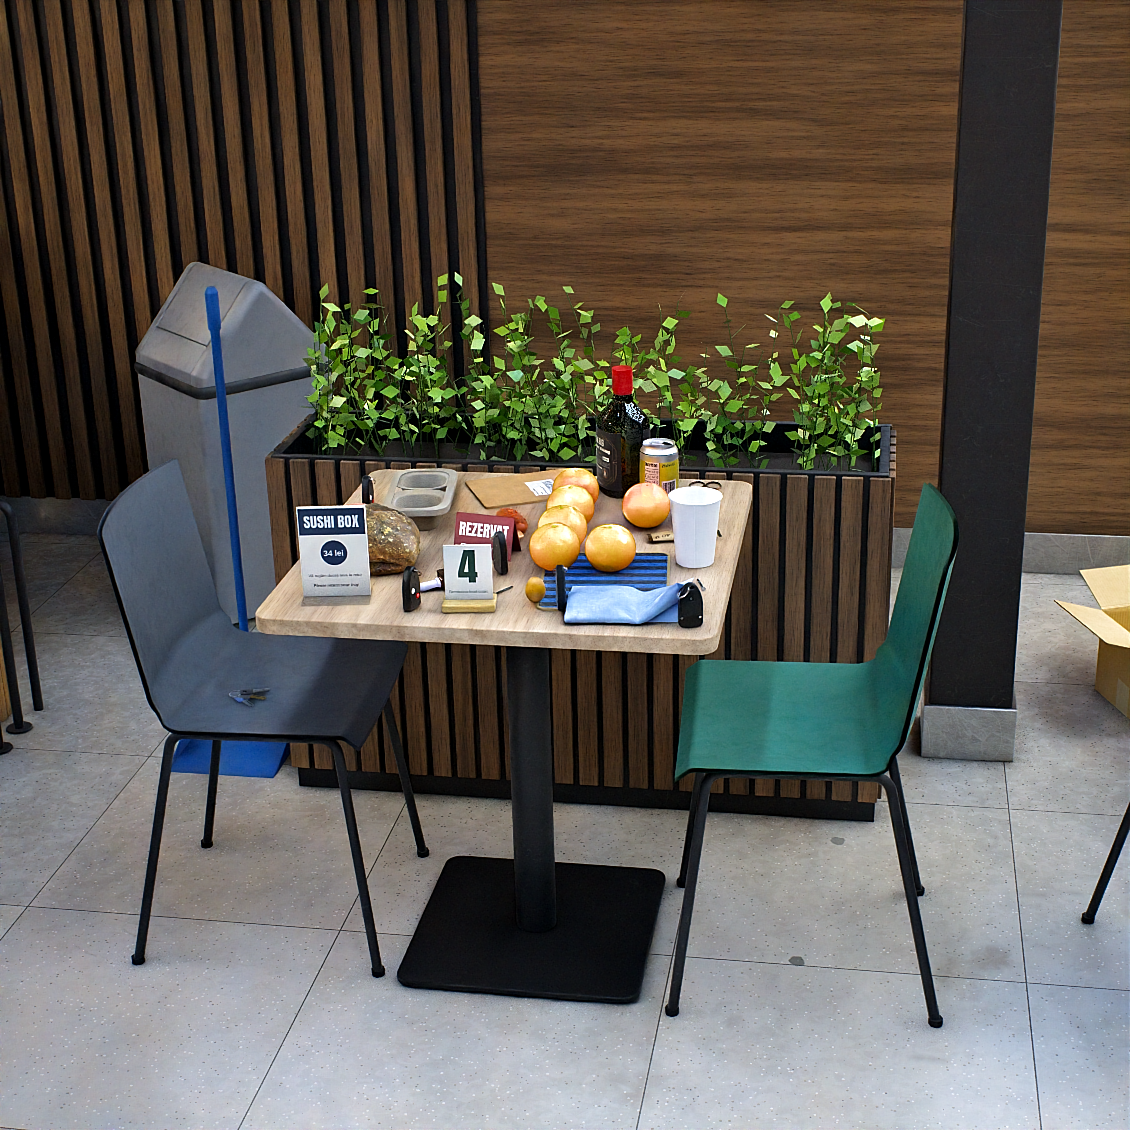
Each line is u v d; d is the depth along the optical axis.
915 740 3.944
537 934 3.257
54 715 4.162
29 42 4.725
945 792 3.730
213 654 3.319
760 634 3.505
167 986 3.166
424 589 2.838
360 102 4.651
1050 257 4.506
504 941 3.240
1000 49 3.337
